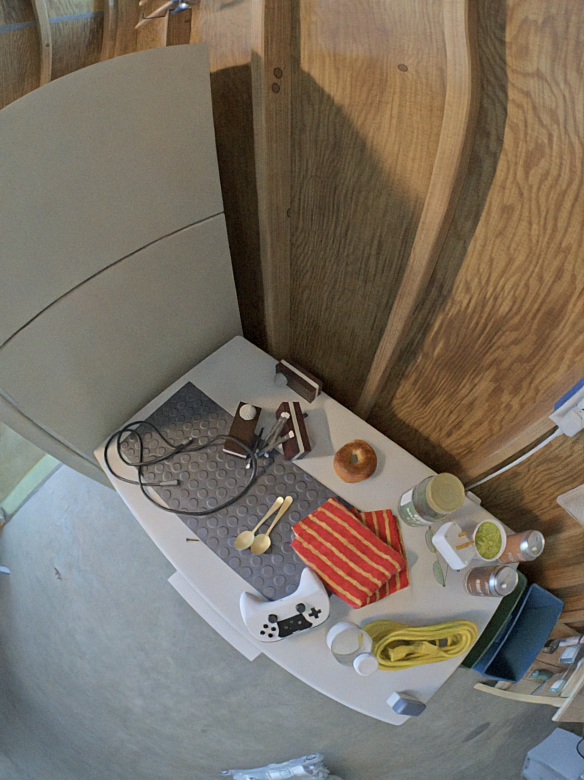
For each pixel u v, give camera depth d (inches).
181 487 21.93
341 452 22.88
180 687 30.82
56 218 11.79
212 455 23.62
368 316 28.65
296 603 15.54
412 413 33.69
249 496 21.67
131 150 12.38
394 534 19.32
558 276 12.30
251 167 23.84
